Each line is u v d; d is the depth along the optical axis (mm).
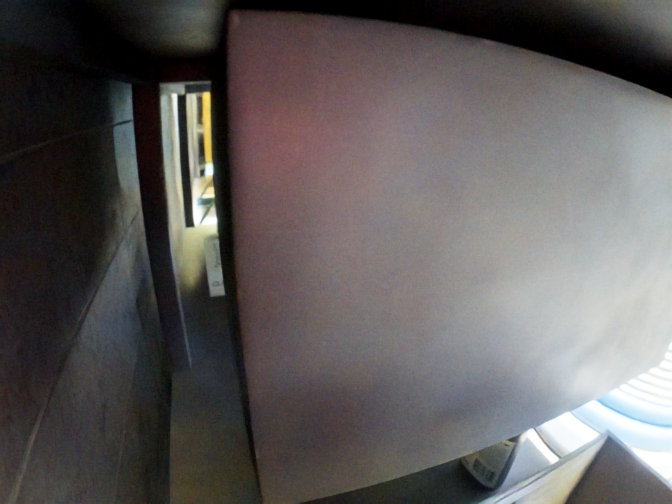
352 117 176
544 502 463
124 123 665
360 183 190
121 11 267
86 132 438
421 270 222
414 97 181
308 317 211
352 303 216
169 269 779
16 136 250
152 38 411
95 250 465
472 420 302
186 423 729
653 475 376
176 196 1725
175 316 823
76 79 389
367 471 287
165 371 920
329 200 189
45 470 235
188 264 1459
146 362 709
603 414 757
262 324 204
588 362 335
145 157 680
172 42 456
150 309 830
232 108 159
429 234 214
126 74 419
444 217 213
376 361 239
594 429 785
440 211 211
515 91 195
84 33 249
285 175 178
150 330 799
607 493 445
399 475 303
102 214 508
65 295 347
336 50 161
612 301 308
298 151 175
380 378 247
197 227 1871
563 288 273
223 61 180
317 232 193
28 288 266
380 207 199
